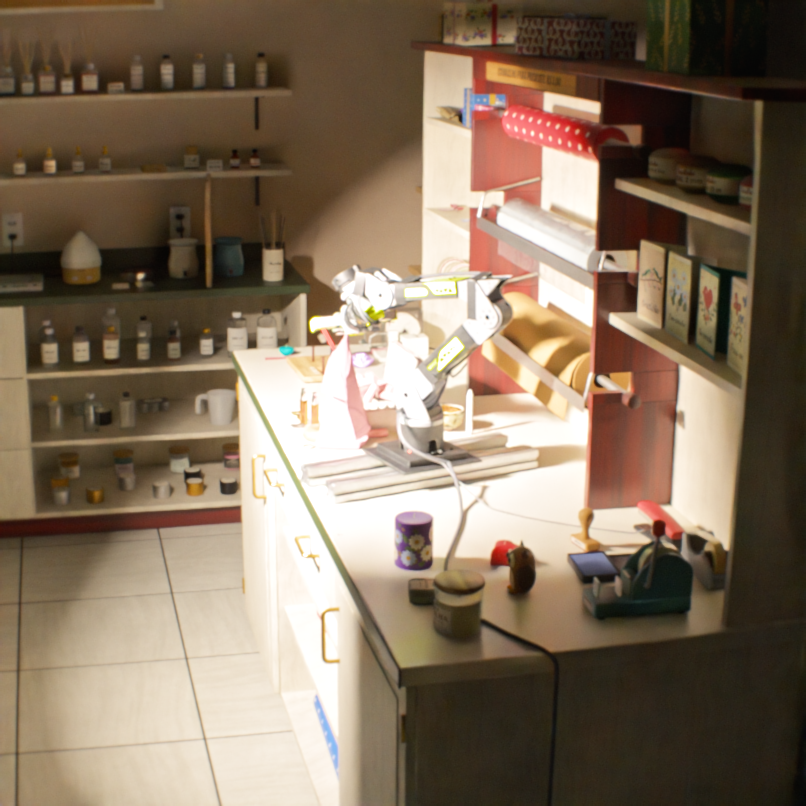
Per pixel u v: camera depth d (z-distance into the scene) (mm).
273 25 5290
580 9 5556
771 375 2214
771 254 2159
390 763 2336
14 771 3530
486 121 3476
